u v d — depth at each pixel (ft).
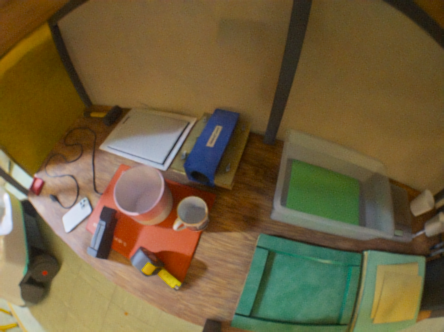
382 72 1.031
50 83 1.720
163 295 1.194
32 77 1.286
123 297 1.692
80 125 2.327
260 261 1.312
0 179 2.096
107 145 2.032
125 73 2.033
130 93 2.371
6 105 0.953
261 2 0.985
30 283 1.027
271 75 1.586
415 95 0.962
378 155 1.816
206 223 1.466
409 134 1.328
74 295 1.526
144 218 1.261
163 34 1.448
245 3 1.028
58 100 2.044
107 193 1.673
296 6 0.781
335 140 1.955
